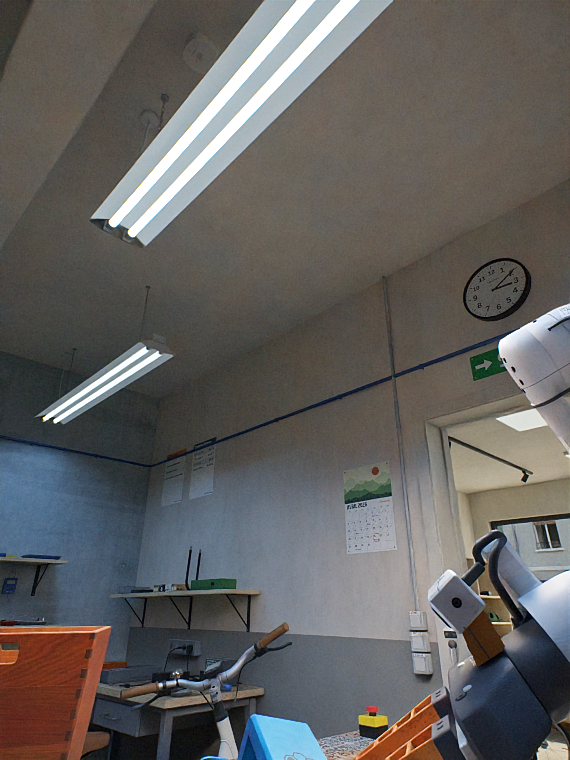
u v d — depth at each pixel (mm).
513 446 5707
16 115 1627
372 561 2330
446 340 2400
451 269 2509
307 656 2443
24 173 1837
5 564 3285
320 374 2996
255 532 2996
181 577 3417
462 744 268
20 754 672
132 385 4232
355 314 2929
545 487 7207
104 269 2789
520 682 289
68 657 719
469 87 1819
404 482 2306
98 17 1360
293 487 2871
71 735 691
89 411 4001
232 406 3596
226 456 3461
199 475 3634
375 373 2671
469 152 2069
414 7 1586
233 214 2392
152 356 2646
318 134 1992
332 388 2882
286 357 3298
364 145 2037
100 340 3526
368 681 2168
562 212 2166
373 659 2181
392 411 2509
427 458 2268
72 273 2826
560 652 298
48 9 1347
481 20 1621
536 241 2213
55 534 3546
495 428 5156
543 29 1648
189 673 2827
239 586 2956
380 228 2473
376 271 2785
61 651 719
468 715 270
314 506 2705
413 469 2316
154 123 1930
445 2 1574
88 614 3537
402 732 344
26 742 677
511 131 1982
